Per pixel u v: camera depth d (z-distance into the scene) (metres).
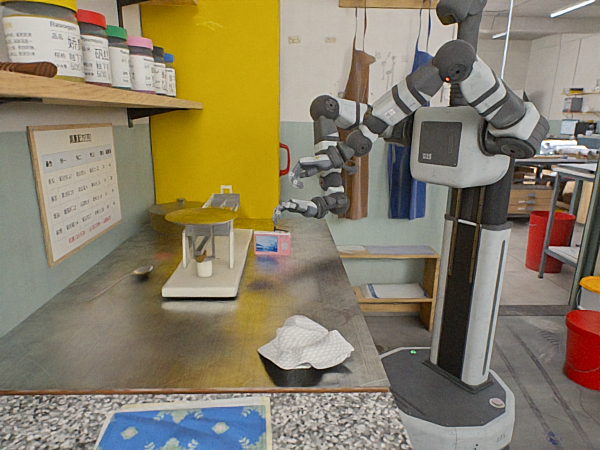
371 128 1.057
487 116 1.001
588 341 1.840
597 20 8.282
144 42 0.969
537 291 2.957
